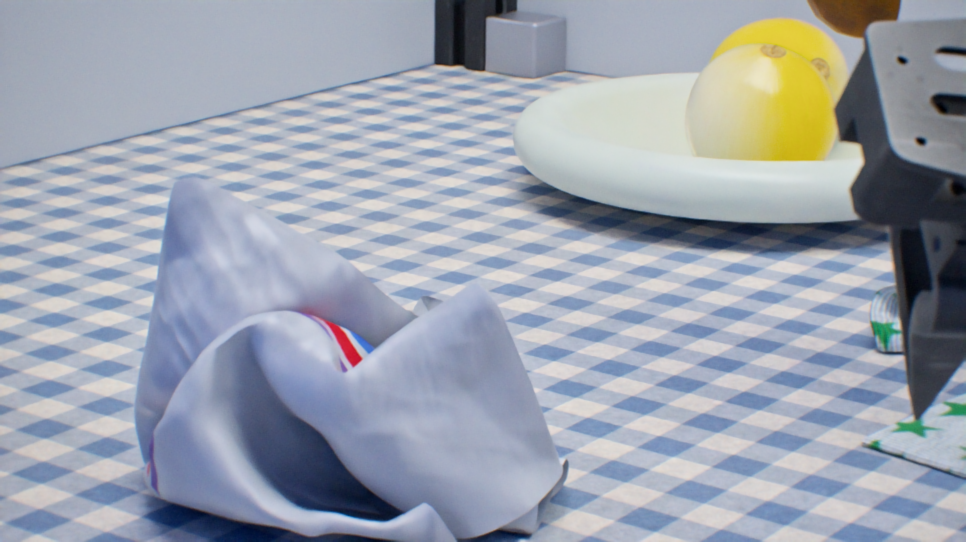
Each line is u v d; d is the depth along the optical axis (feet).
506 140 4.186
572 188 3.564
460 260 3.404
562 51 4.803
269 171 3.926
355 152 4.074
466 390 2.353
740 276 3.345
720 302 3.216
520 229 3.581
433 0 4.838
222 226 2.418
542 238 3.532
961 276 1.757
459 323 2.337
